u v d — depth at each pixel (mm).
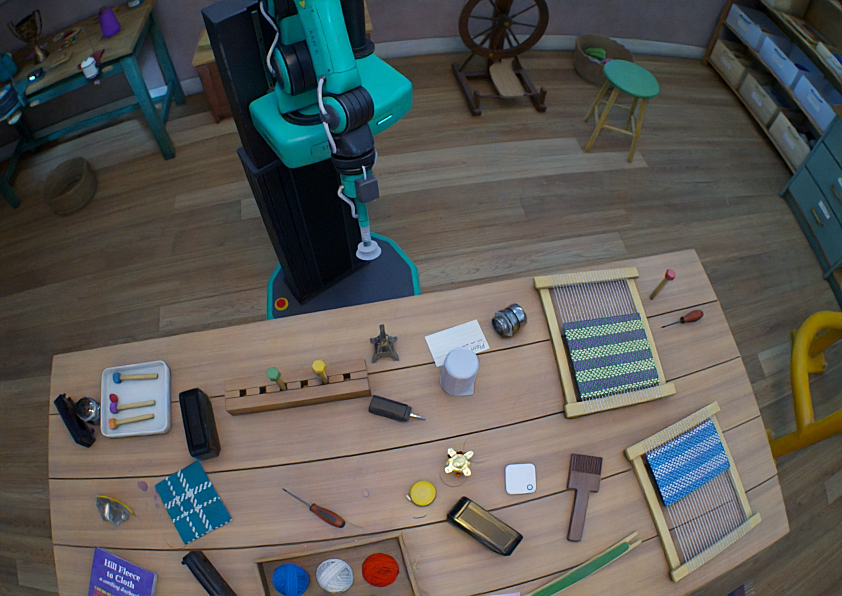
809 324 1476
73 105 2376
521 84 2649
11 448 1577
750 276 2047
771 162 2473
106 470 914
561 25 2692
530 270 2040
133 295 1965
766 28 2452
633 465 937
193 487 910
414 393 1029
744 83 2587
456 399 1023
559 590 808
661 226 2173
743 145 2524
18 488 1493
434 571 849
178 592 797
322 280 1659
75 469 906
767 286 2020
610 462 950
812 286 2026
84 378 1018
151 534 854
